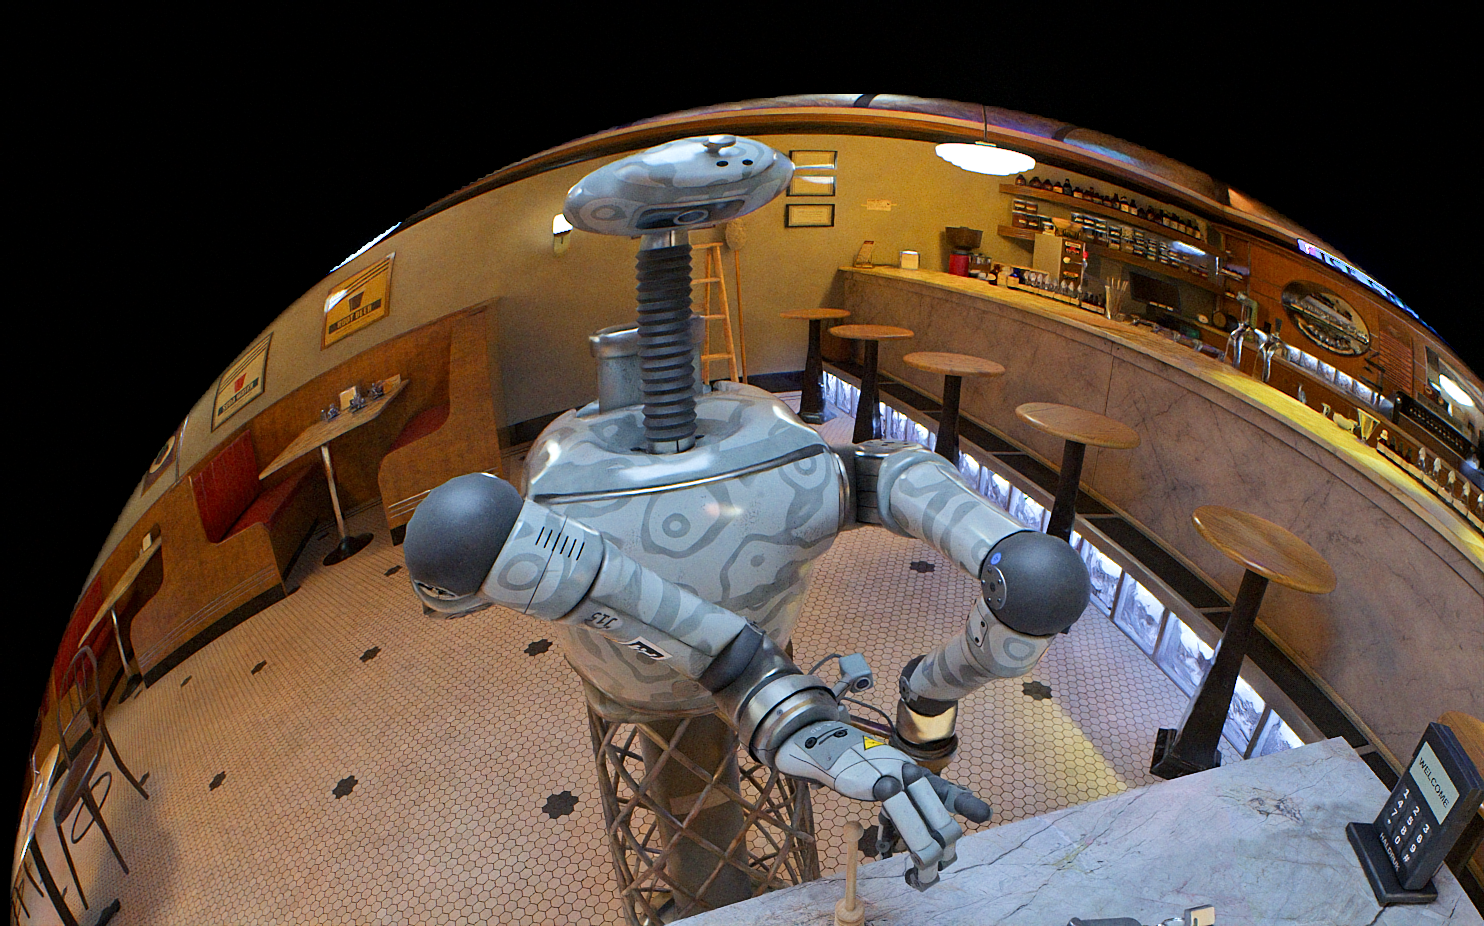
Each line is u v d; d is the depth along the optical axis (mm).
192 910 1505
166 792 1794
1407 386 2322
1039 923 567
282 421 2312
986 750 1843
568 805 1708
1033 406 1722
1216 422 1626
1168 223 2674
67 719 1808
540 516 342
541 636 2124
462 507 307
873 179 2454
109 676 2249
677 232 342
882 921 564
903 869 592
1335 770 695
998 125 1701
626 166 222
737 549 538
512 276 2388
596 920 1527
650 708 693
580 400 3338
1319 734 1591
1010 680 2015
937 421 2744
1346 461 1237
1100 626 2218
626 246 2520
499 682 1992
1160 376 1717
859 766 432
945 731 705
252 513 2366
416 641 2156
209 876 1574
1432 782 520
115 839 1674
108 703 2328
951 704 671
